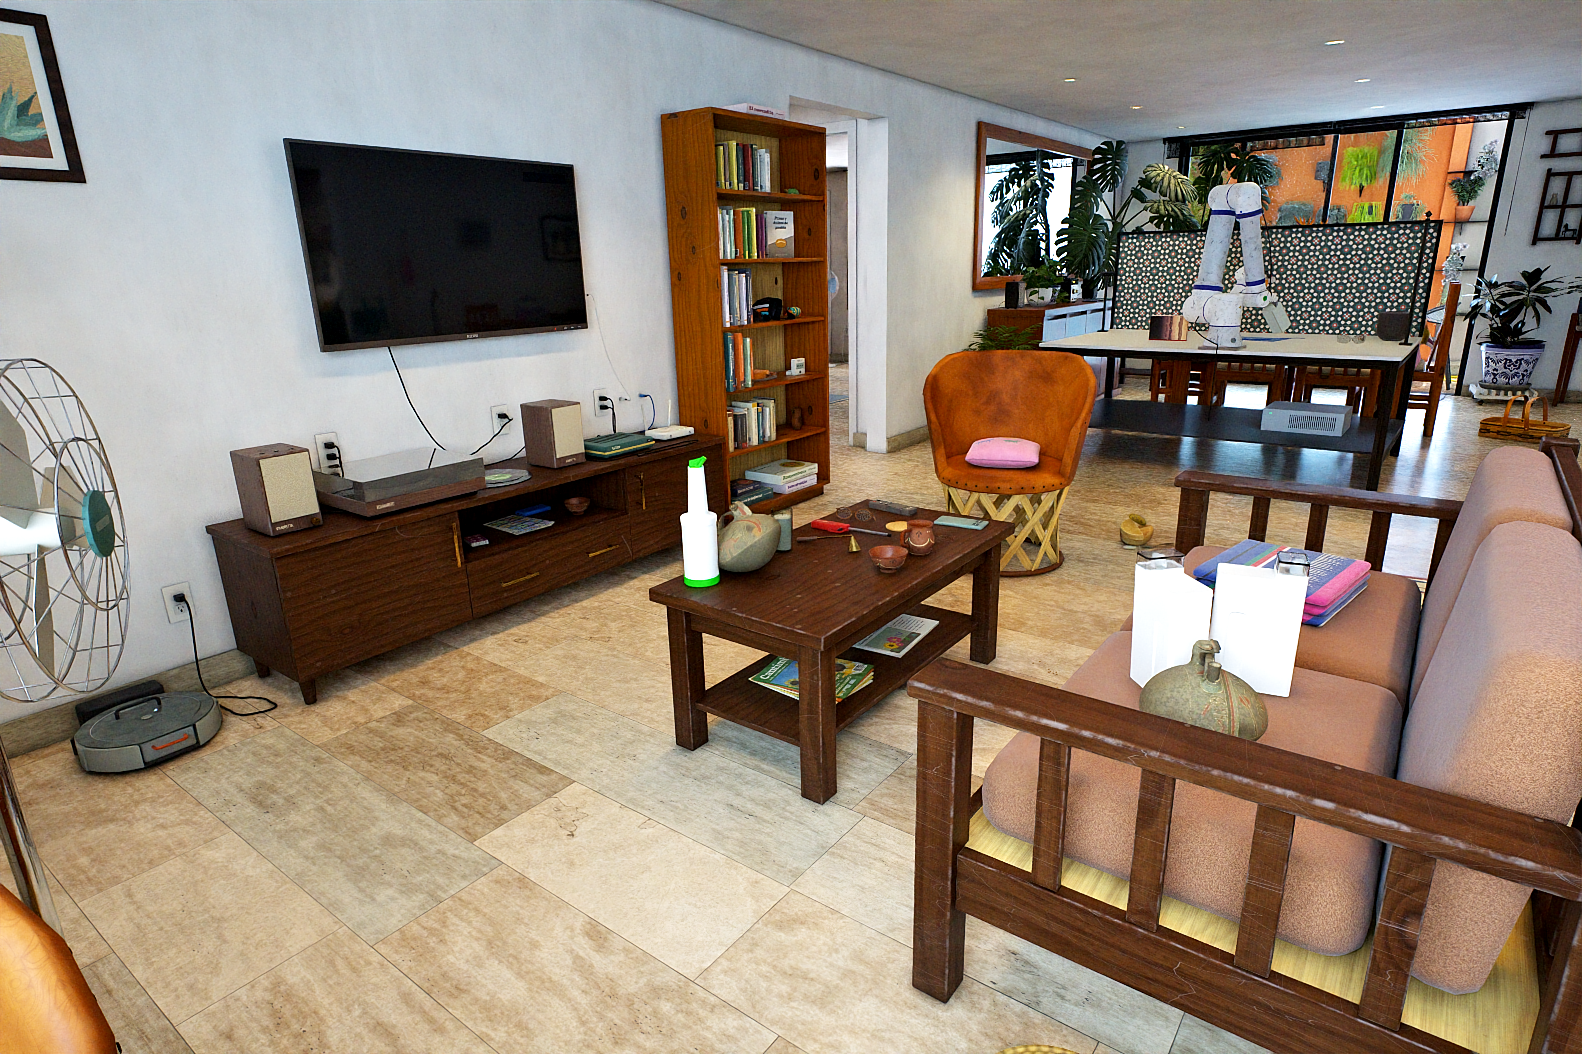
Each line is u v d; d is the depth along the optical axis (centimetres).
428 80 303.1
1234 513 437.5
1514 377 709.7
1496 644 109.4
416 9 296.1
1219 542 394.0
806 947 166.1
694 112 375.2
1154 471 526.4
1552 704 99.4
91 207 235.2
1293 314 570.2
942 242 611.3
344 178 277.9
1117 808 136.8
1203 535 268.3
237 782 224.7
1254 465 535.5
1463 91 636.4
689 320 406.1
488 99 322.1
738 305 406.9
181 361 257.3
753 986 157.4
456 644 304.9
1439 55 516.2
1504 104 698.4
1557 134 686.2
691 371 413.3
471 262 317.6
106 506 102.9
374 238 288.4
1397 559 367.1
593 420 385.4
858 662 247.7
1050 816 133.3
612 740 240.6
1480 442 584.4
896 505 286.7
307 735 246.9
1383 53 507.5
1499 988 116.7
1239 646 167.3
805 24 417.5
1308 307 564.1
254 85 261.3
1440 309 794.6
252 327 271.0
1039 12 406.4
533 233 336.5
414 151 294.6
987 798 150.0
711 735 241.9
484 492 299.9
